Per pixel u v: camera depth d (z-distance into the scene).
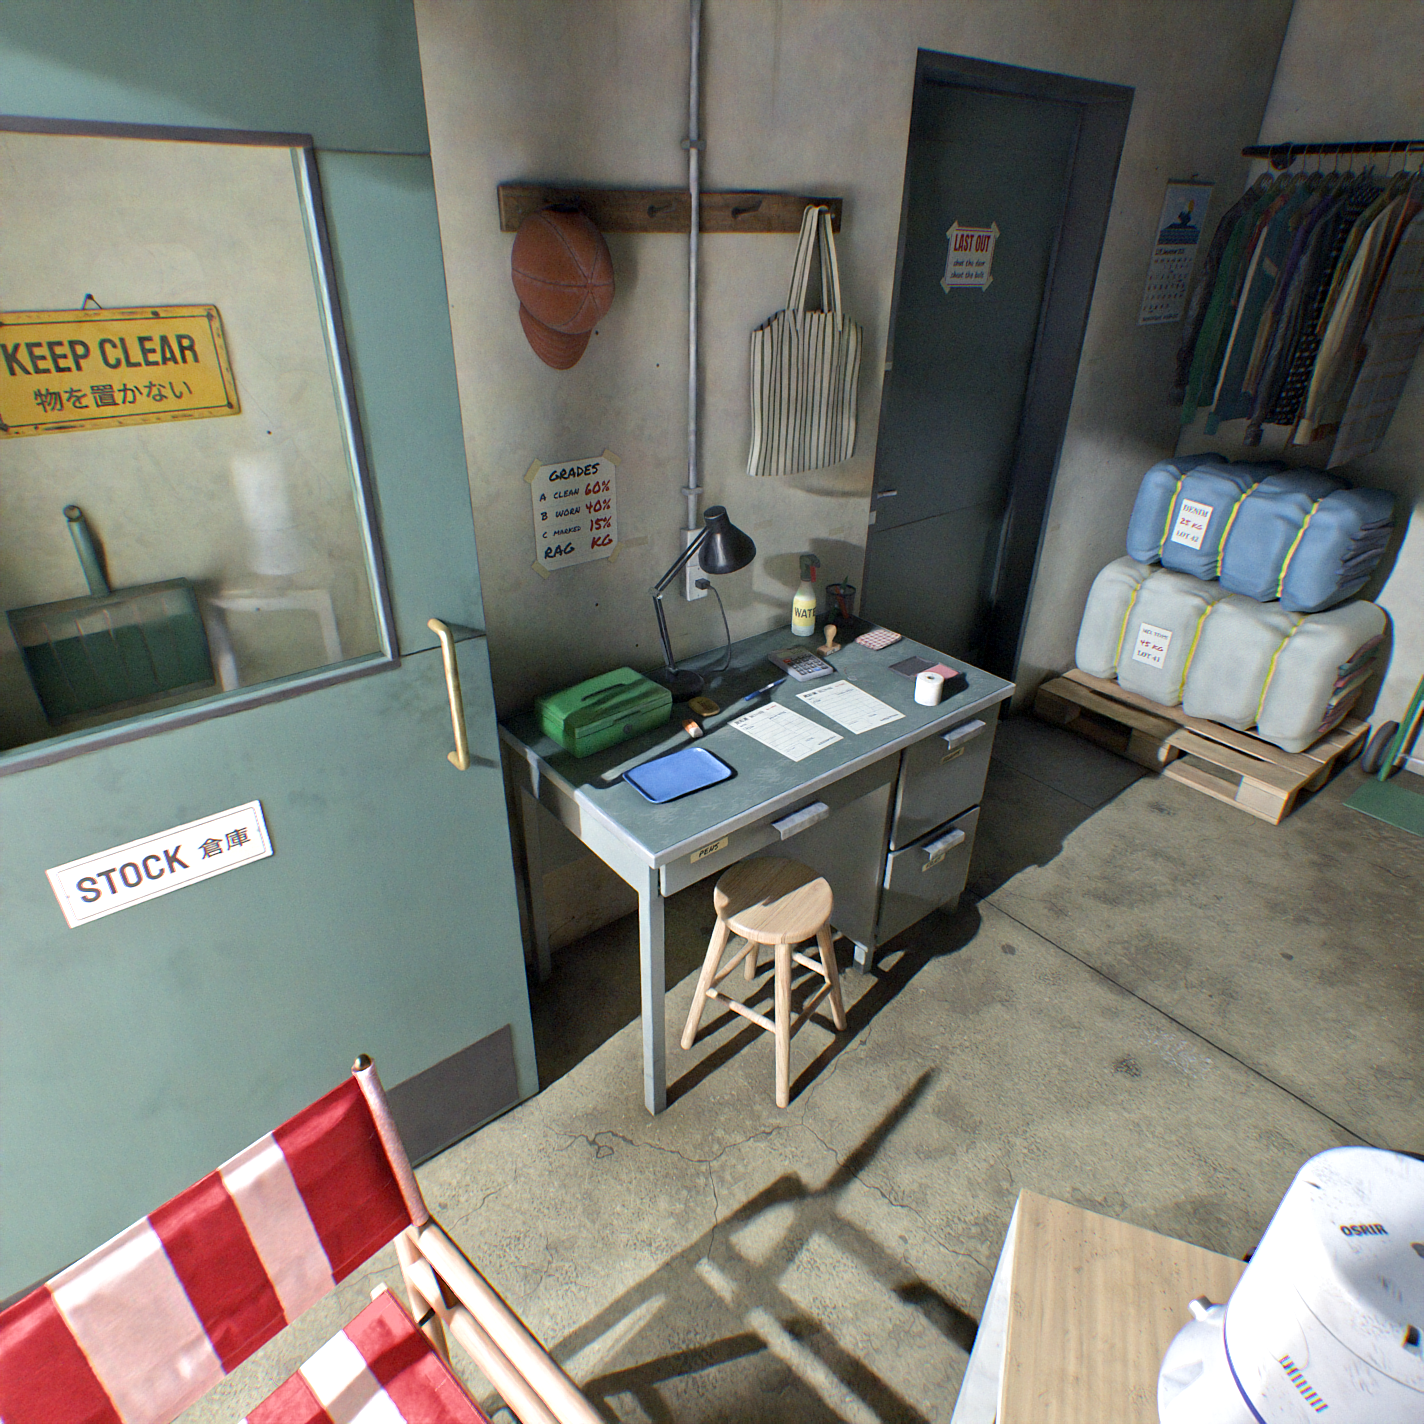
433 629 1.366
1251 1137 1.935
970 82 2.258
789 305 1.996
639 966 2.336
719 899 1.915
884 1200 1.795
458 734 1.428
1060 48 2.276
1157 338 3.128
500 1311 1.016
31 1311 0.813
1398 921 2.545
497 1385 1.079
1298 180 2.707
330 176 1.069
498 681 1.935
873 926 2.247
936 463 2.848
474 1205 1.770
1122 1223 0.895
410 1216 1.090
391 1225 1.074
